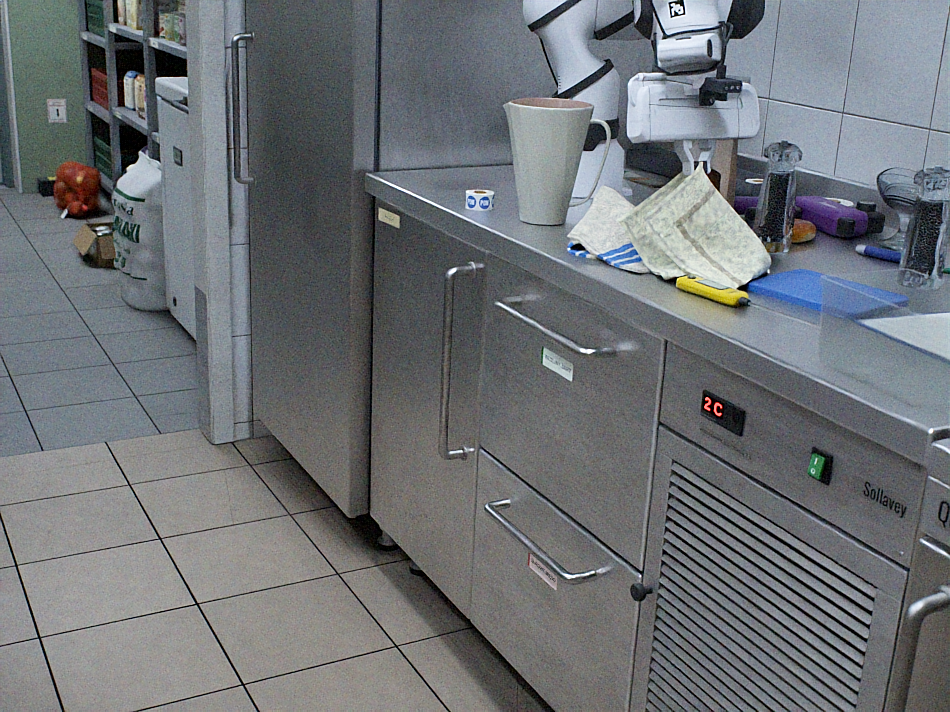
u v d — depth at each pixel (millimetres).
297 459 2819
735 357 1390
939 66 1951
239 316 3114
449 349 2018
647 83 1569
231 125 2950
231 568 2565
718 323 1450
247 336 3142
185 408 3422
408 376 2285
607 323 1656
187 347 3931
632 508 1653
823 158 2203
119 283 4414
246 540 2688
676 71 1585
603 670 1771
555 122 1846
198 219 3044
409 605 2454
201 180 2976
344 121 2319
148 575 2523
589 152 2142
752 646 1460
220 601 2436
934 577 1136
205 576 2528
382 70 2283
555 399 1805
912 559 1211
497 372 1961
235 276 3075
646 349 1581
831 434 1293
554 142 1861
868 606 1274
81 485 2918
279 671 2212
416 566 2572
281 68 2606
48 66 5976
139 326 4120
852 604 1301
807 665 1372
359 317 2424
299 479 3005
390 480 2425
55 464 3025
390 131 2329
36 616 2353
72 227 5449
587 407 1727
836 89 2155
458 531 2165
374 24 2249
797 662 1444
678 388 1528
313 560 2614
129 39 5512
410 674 2221
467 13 2329
